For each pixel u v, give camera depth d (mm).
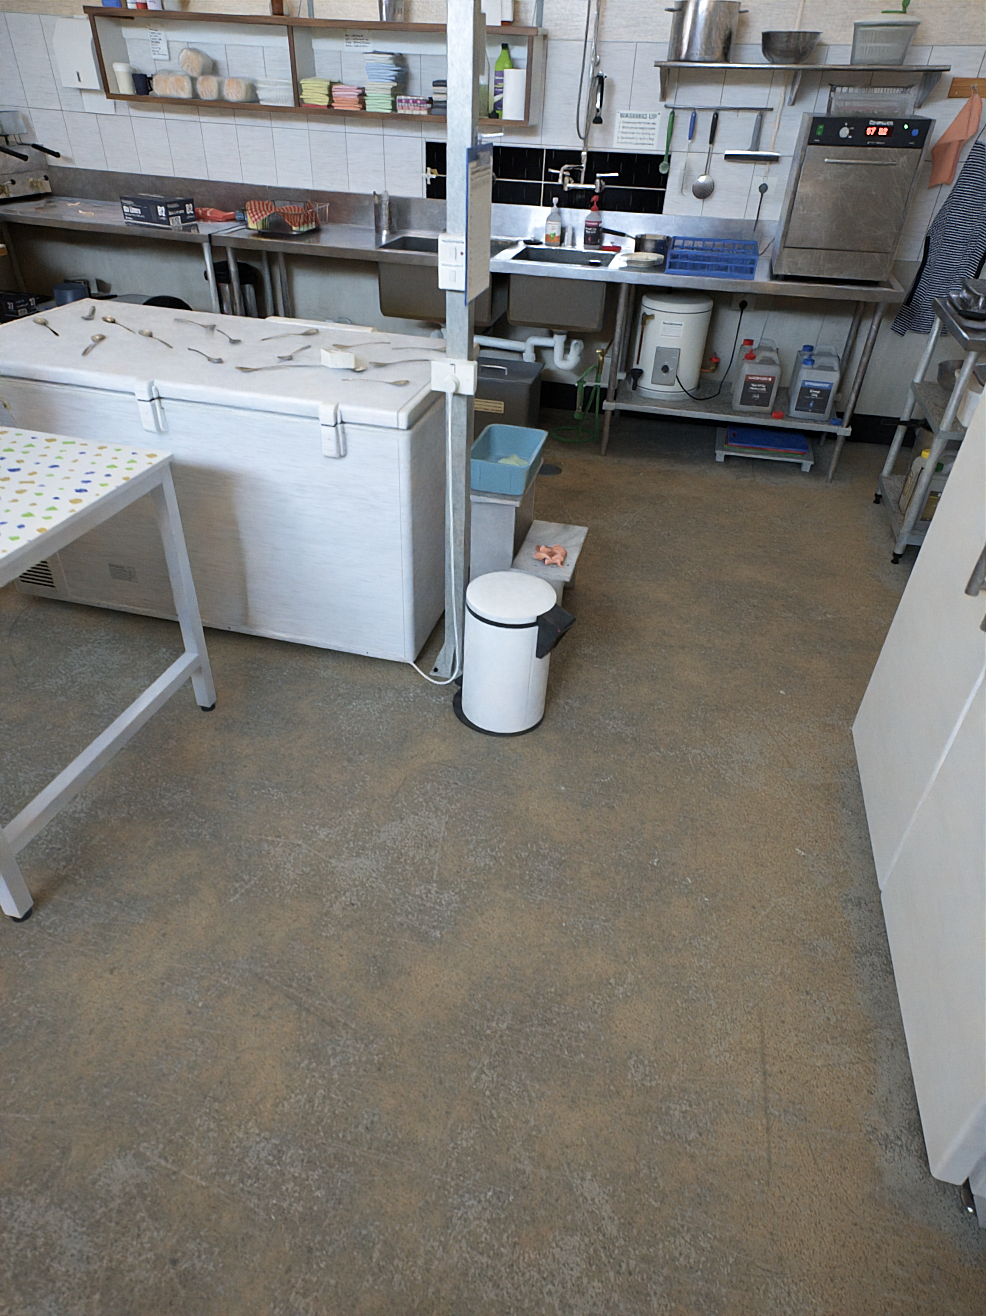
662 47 3905
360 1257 1394
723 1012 1771
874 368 4416
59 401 2489
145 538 2698
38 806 1895
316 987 1786
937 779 1645
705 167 4112
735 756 2441
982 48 3645
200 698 2503
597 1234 1431
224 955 1843
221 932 1891
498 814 2217
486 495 2707
